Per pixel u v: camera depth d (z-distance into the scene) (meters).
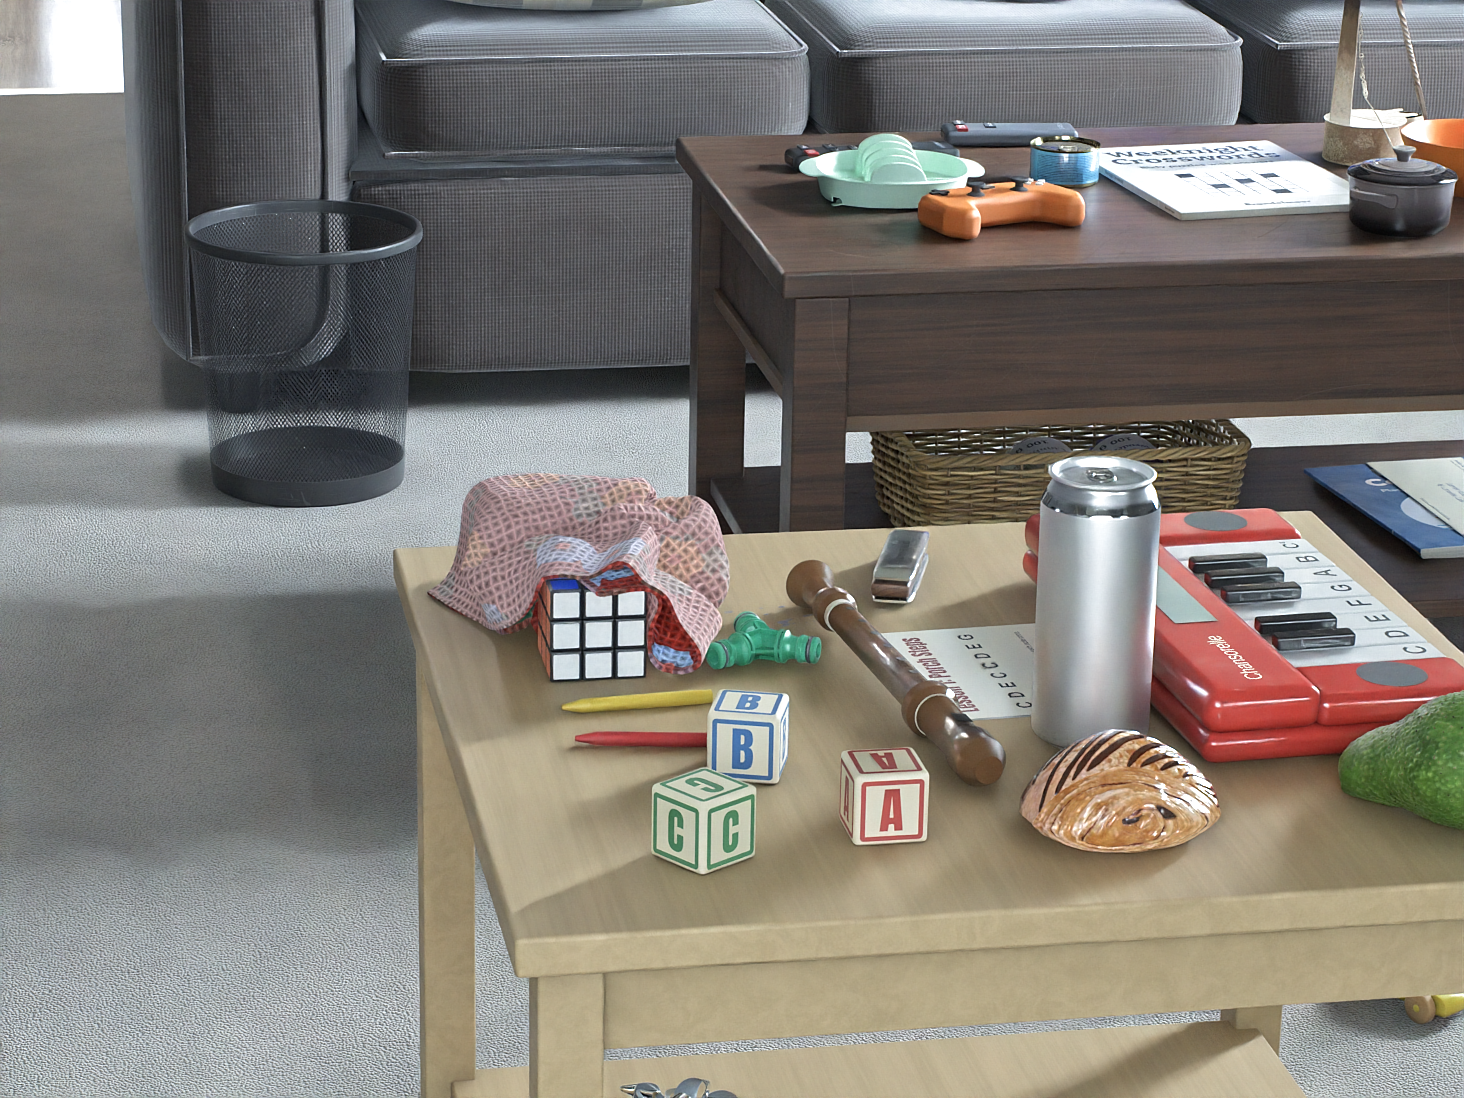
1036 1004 1.960
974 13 4.545
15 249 5.220
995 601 2.365
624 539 2.249
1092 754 1.995
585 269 4.446
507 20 4.423
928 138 3.839
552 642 2.205
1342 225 3.511
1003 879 1.950
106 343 4.770
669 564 2.291
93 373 4.639
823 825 2.015
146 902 3.135
